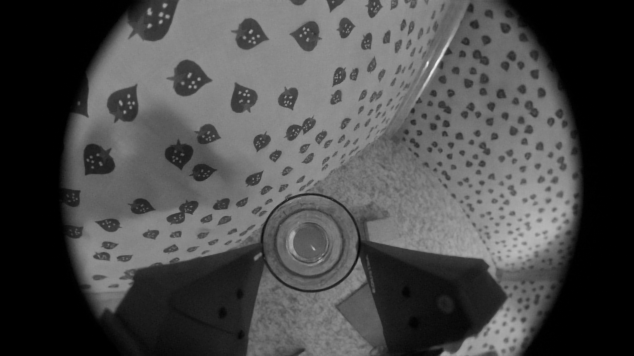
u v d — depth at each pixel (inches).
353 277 12.20
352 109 8.83
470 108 8.56
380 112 12.84
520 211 6.17
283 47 2.89
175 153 2.86
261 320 9.36
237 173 5.98
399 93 12.07
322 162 12.66
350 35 3.59
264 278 11.55
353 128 11.51
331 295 11.29
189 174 3.81
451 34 4.38
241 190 7.14
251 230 12.62
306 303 10.77
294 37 2.76
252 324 8.96
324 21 2.63
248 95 3.58
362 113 10.34
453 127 11.87
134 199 2.05
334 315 10.28
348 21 2.93
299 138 7.54
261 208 10.73
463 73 6.81
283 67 3.54
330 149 11.67
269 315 9.76
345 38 3.65
